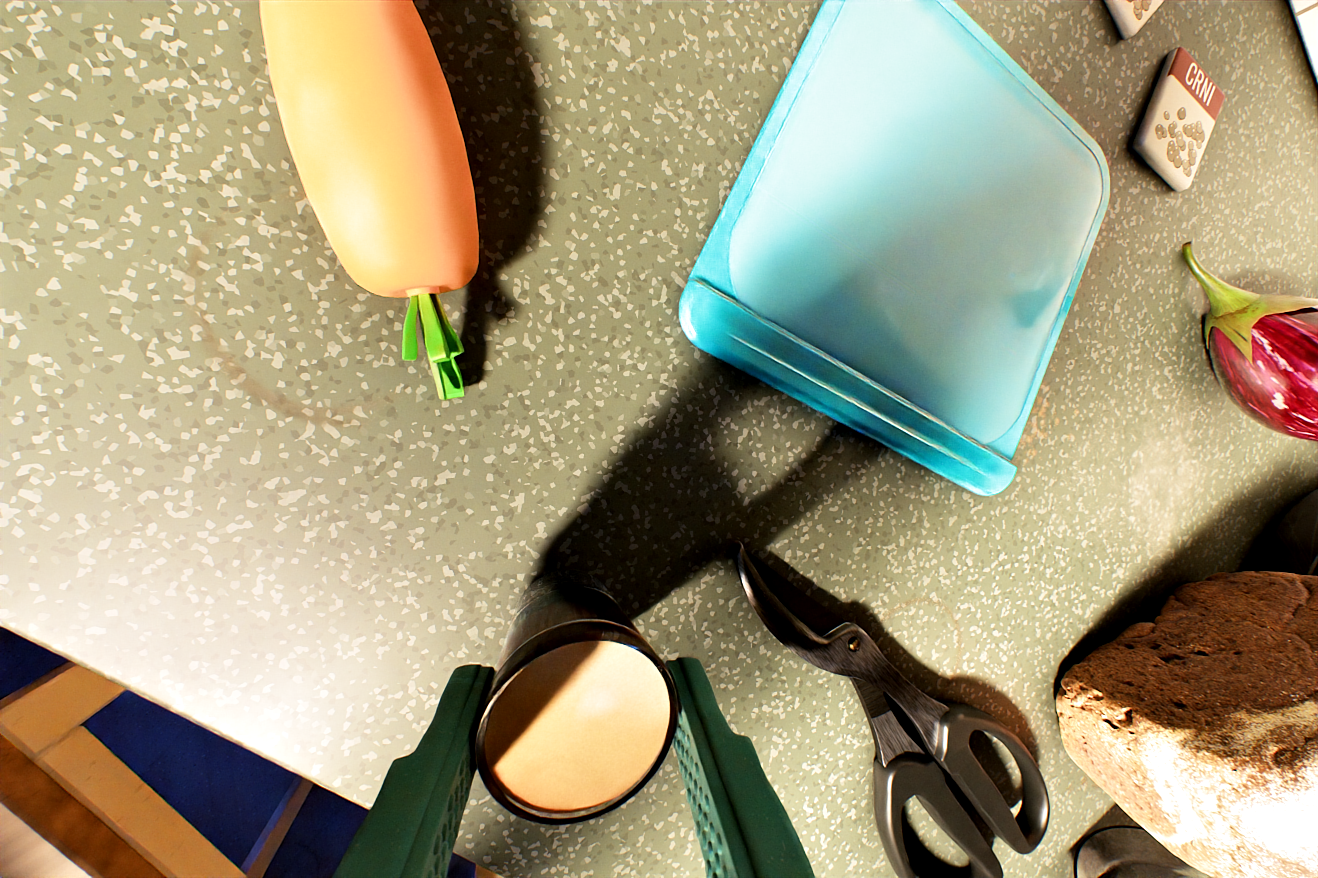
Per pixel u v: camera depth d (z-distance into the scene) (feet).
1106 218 0.741
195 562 0.445
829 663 0.627
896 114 0.591
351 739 0.501
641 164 0.526
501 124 0.481
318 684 0.486
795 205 0.564
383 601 0.496
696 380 0.571
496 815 0.555
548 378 0.521
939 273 0.635
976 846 0.726
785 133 0.555
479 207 0.483
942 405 0.662
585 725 0.368
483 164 0.480
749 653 0.633
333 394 0.463
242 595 0.459
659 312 0.549
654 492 0.570
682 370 0.565
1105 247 0.747
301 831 3.214
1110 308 0.764
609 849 0.603
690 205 0.547
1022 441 0.739
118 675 0.437
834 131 0.569
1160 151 0.733
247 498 0.452
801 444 0.623
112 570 0.427
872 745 0.714
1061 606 0.805
